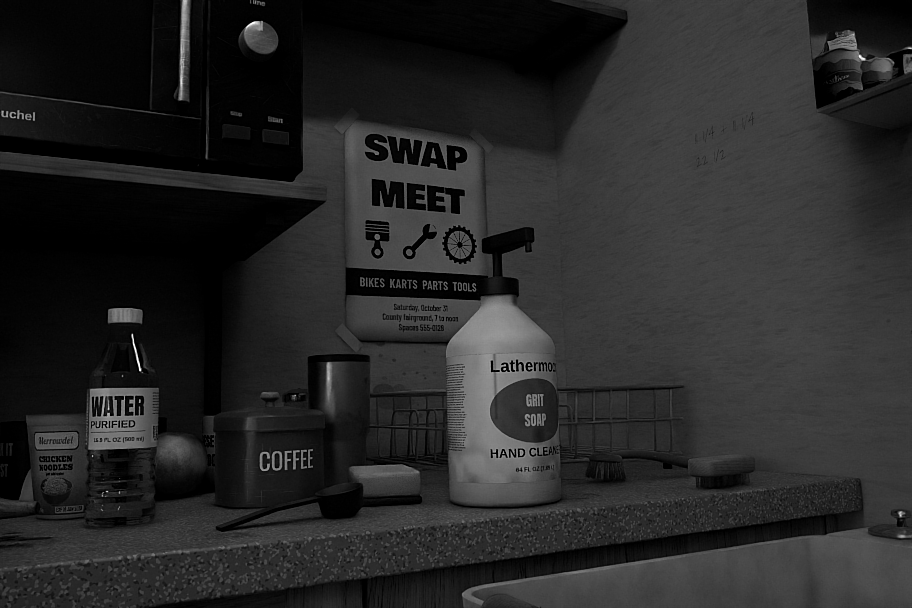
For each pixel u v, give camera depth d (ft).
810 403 3.456
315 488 2.902
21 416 3.620
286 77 3.014
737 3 3.901
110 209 3.040
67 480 2.609
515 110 5.134
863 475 3.221
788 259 3.585
